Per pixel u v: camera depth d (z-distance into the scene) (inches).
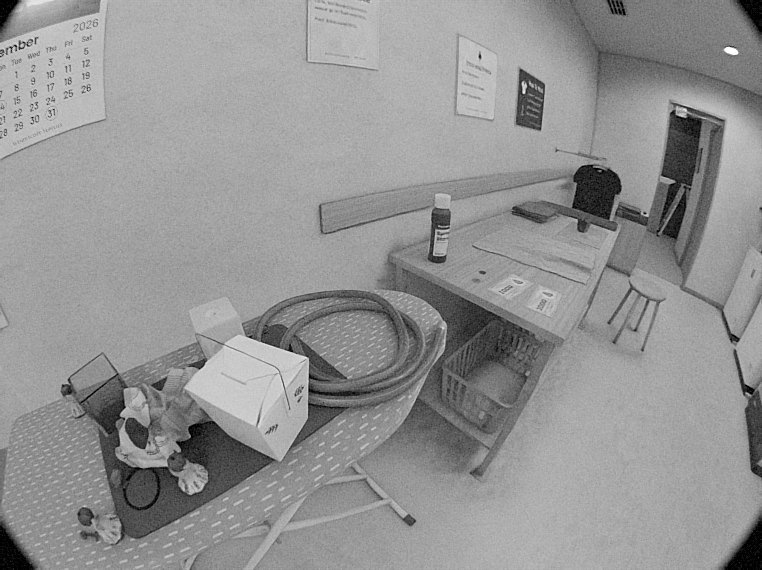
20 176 9.53
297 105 23.35
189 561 21.02
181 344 23.93
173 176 18.78
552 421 47.21
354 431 13.73
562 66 59.21
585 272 33.85
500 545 28.59
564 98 66.13
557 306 27.61
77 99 10.89
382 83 28.12
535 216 52.84
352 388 15.03
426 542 30.40
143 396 12.03
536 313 26.63
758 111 35.69
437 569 26.58
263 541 16.79
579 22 60.89
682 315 73.34
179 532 7.72
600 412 46.98
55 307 14.31
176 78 15.67
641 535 22.35
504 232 46.22
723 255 69.17
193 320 14.07
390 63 27.60
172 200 19.42
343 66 24.41
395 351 19.10
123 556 5.56
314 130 25.54
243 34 17.28
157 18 12.16
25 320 12.18
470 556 27.80
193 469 9.66
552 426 46.21
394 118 31.19
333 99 25.38
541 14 44.02
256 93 20.48
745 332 45.90
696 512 20.16
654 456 34.45
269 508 9.83
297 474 11.42
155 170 17.59
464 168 44.00
